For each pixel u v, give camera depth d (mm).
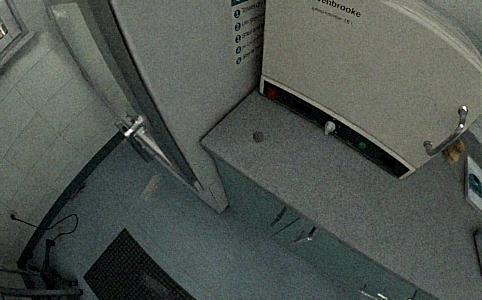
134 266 1038
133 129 376
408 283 286
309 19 286
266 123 499
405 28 185
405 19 175
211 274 1043
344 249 459
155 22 221
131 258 1064
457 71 157
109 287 939
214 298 964
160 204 1268
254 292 982
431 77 201
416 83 229
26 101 663
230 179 651
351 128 405
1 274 497
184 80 340
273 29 349
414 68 216
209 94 428
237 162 447
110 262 1034
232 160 449
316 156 450
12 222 742
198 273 1044
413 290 350
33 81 655
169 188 1327
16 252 780
